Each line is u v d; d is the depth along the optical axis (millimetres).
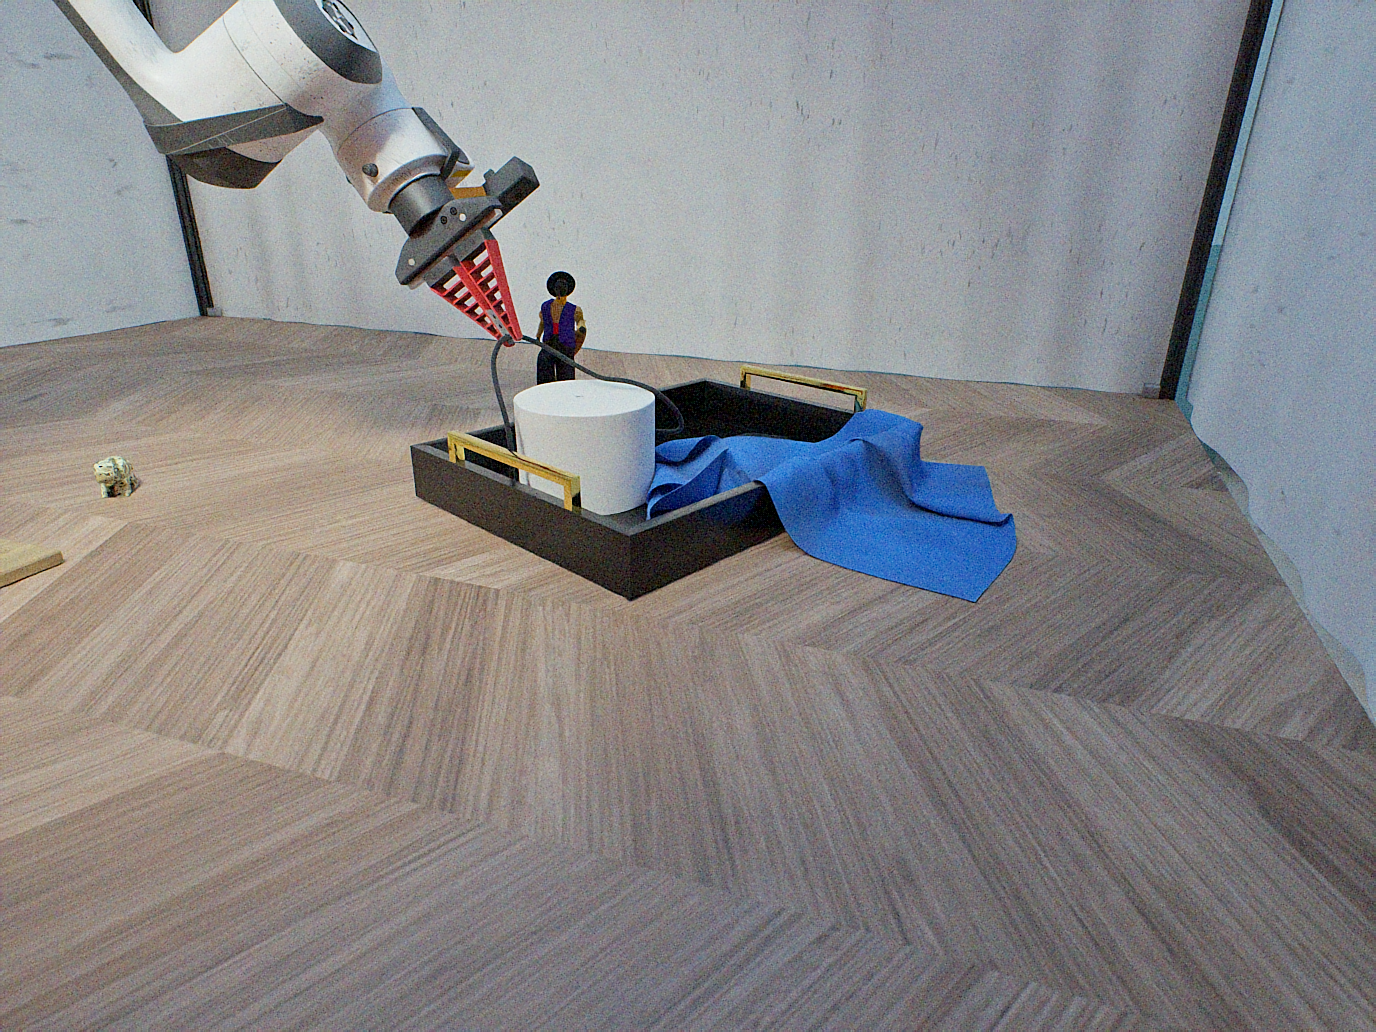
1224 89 1133
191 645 600
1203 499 880
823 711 534
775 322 1425
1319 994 361
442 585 686
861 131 1285
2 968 367
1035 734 516
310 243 1682
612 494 805
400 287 1660
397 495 868
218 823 442
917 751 499
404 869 414
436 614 643
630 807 453
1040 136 1216
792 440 956
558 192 1474
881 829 441
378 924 385
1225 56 1121
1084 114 1188
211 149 712
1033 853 428
